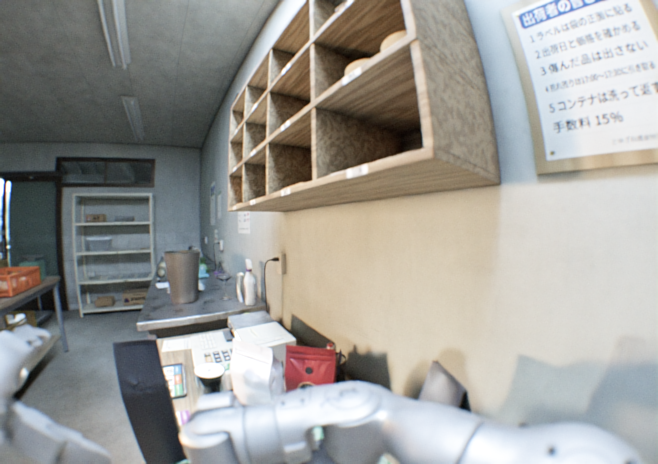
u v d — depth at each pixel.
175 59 1.626
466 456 0.101
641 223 0.187
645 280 0.180
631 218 0.199
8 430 0.070
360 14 0.335
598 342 0.227
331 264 0.814
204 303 1.278
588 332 0.243
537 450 0.077
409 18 0.231
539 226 0.319
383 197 0.595
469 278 0.428
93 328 2.283
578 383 0.240
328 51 0.430
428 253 0.509
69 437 0.100
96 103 1.966
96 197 2.878
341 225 0.765
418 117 0.446
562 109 0.265
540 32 0.263
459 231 0.447
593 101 0.223
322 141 0.420
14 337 0.115
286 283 1.111
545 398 0.280
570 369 0.256
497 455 0.091
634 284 0.193
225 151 2.208
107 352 1.835
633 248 0.197
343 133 0.448
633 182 0.194
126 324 2.565
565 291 0.280
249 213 1.549
